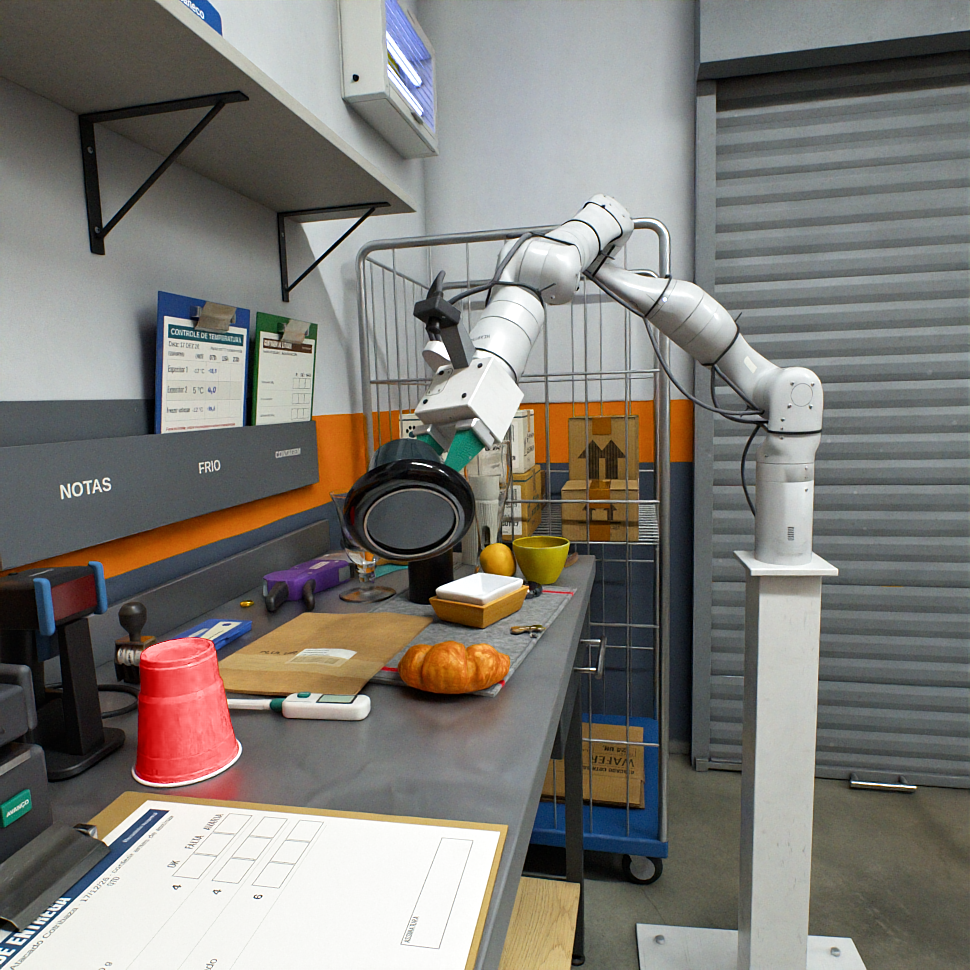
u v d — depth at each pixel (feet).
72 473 2.727
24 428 2.600
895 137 6.450
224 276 3.881
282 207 4.328
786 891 4.045
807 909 4.041
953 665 6.802
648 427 7.333
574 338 7.378
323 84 5.100
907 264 6.522
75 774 2.020
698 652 7.253
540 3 7.010
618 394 7.356
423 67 6.355
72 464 2.727
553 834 5.573
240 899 1.485
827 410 6.807
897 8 5.793
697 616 7.206
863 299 6.627
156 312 3.331
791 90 6.580
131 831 1.736
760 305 6.835
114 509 2.947
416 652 2.507
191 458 3.459
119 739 2.184
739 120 6.707
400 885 1.515
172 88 2.653
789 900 4.049
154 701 1.964
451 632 3.148
